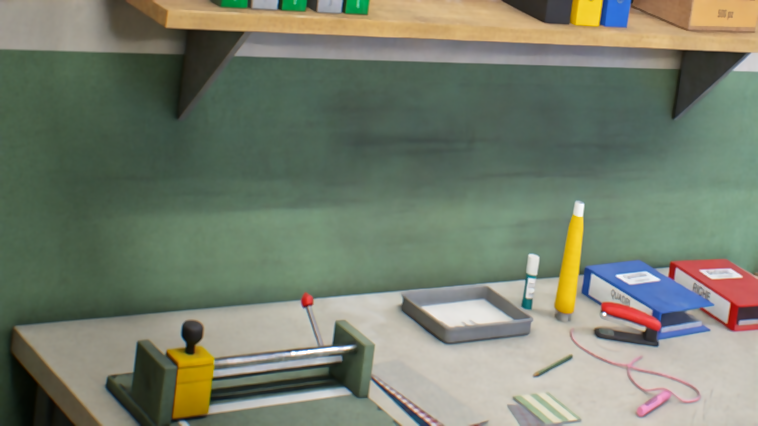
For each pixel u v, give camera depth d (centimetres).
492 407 317.3
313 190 342.2
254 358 286.9
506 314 361.8
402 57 351.2
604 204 401.4
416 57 353.7
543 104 381.4
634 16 377.4
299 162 338.5
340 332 306.1
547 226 389.8
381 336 336.6
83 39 301.1
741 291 396.7
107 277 313.8
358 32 309.2
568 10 349.7
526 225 385.1
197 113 320.1
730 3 385.6
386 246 358.1
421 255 365.3
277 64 330.3
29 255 302.1
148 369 276.5
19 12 291.9
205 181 324.3
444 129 362.8
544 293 381.9
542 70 379.1
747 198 437.6
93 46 302.7
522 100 376.7
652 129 407.7
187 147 320.1
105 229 311.6
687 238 424.5
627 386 342.3
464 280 375.4
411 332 342.2
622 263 395.5
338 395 300.4
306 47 334.2
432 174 363.0
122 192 312.5
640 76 401.3
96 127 306.2
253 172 331.4
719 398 347.8
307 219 342.6
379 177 353.2
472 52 364.0
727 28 386.7
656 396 335.9
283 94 332.7
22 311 303.3
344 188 347.5
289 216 339.4
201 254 326.9
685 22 376.7
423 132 359.0
